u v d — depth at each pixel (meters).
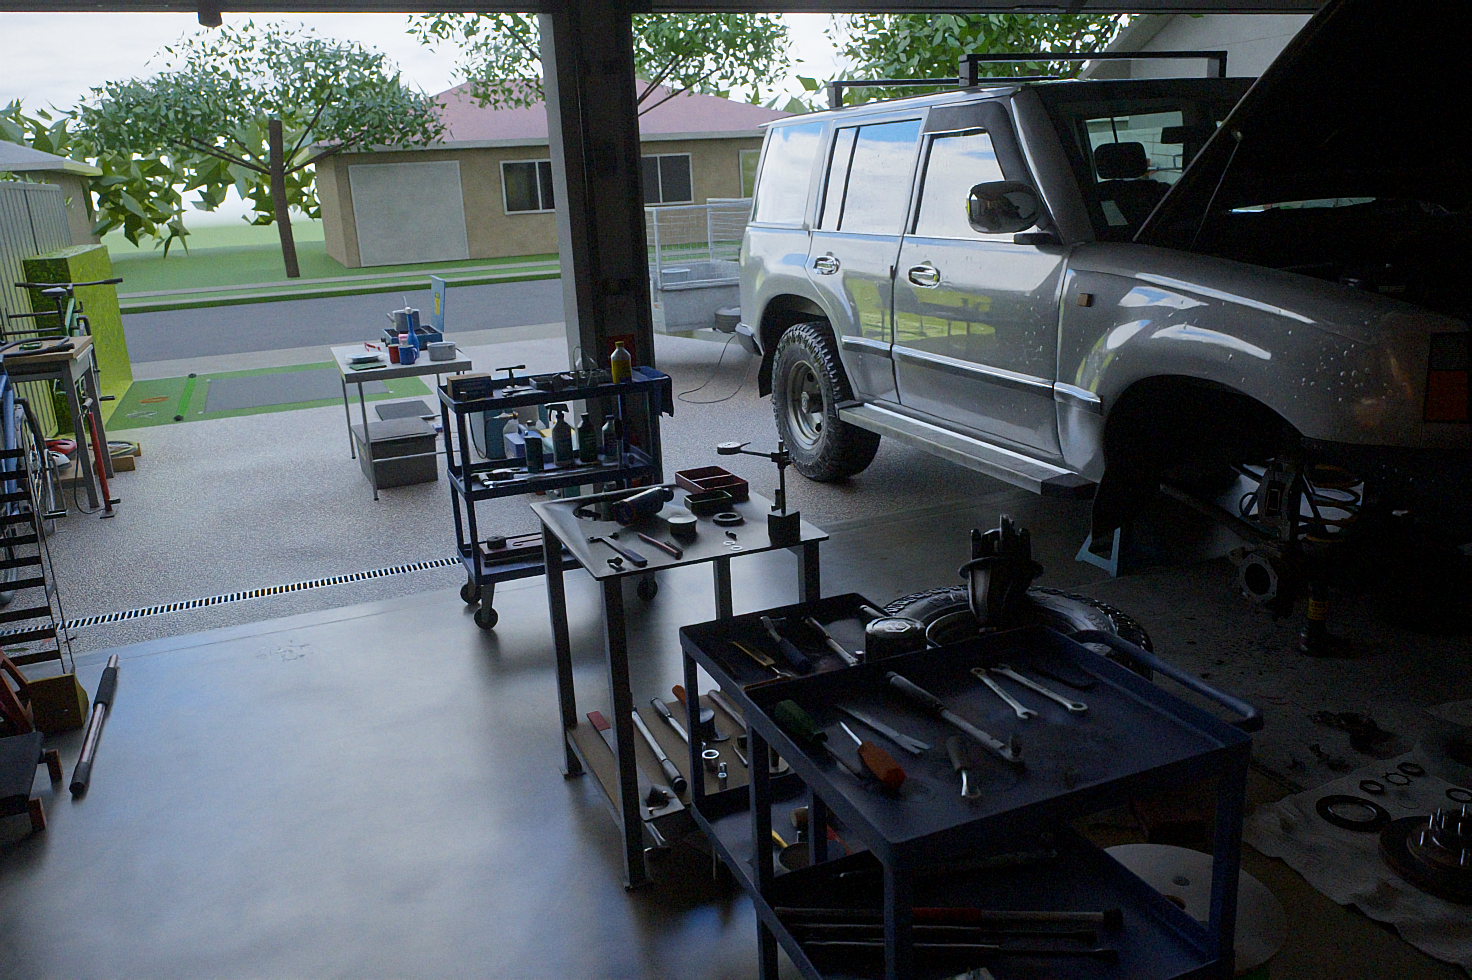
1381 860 2.624
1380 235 4.240
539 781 3.174
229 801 3.153
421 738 3.458
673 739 3.050
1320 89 3.433
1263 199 3.934
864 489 5.882
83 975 2.470
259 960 2.489
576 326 4.754
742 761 2.898
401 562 5.108
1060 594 3.552
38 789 3.273
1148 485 3.949
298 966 2.463
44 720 3.609
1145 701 1.630
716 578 3.248
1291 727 3.246
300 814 3.068
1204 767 1.426
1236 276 3.289
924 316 4.776
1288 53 3.180
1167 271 3.512
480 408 4.023
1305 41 3.158
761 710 1.669
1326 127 3.649
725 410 8.031
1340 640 3.673
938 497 5.673
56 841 2.999
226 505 6.215
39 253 8.733
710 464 6.554
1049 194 4.078
